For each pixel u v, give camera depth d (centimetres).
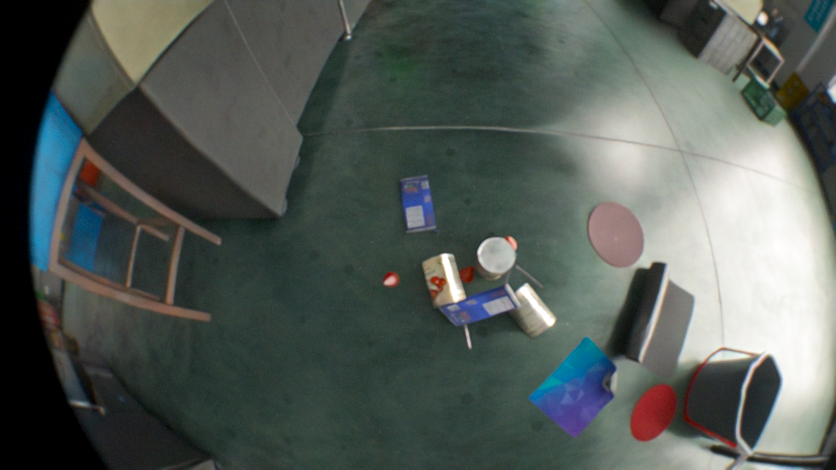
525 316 60.0
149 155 29.7
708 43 118.3
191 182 43.4
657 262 67.7
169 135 27.5
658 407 55.9
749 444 27.6
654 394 57.7
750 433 30.8
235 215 63.6
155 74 17.7
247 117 48.1
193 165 37.6
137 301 29.4
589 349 63.6
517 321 62.0
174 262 46.3
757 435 27.2
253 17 40.1
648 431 53.0
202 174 41.4
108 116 14.0
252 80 46.7
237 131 45.3
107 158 22.4
